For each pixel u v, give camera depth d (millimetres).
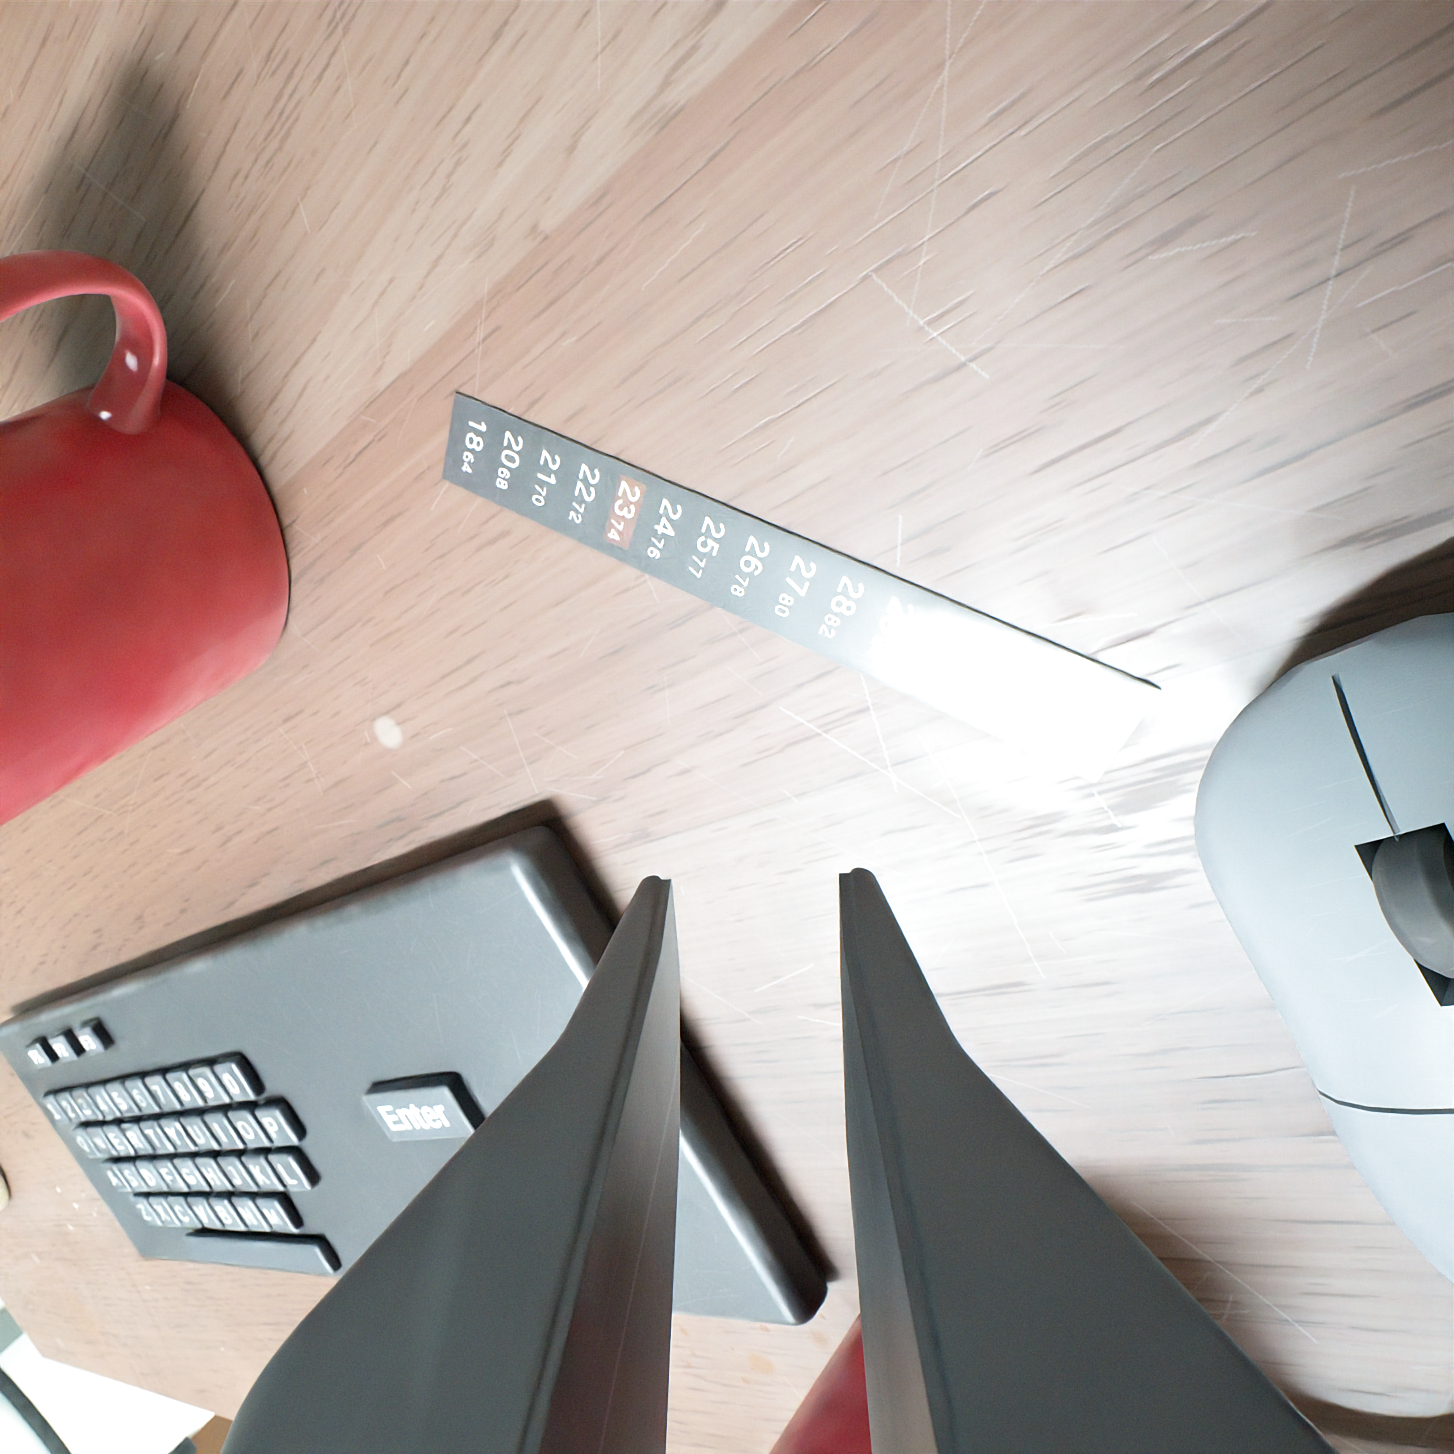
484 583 263
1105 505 177
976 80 162
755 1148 296
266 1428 84
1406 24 135
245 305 268
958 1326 77
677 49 185
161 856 421
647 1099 113
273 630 310
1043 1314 77
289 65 231
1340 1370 222
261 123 241
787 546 212
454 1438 79
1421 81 136
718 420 210
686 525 223
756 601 221
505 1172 98
